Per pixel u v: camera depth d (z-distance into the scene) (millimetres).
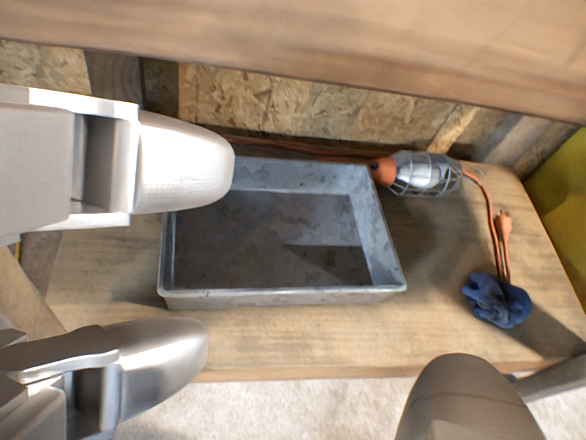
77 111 72
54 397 77
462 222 799
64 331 360
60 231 828
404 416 56
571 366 663
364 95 837
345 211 743
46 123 59
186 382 113
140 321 109
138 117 82
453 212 810
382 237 645
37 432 70
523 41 107
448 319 660
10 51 690
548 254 803
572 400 866
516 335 672
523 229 828
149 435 656
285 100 832
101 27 96
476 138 972
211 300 543
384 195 795
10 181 54
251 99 824
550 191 1019
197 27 98
